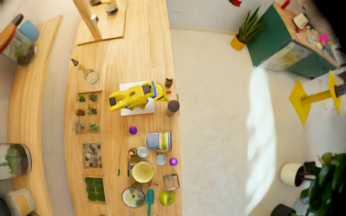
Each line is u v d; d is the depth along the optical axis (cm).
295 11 84.1
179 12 141.2
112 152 67.8
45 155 51.7
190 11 138.5
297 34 82.5
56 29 34.4
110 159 67.4
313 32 89.0
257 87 170.3
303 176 125.4
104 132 68.6
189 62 170.4
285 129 165.7
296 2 68.8
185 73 168.7
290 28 83.8
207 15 143.0
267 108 167.7
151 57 73.0
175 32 174.9
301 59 121.0
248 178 157.7
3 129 28.5
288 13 87.7
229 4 117.0
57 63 61.1
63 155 67.0
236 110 165.9
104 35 71.8
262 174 158.5
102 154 64.4
